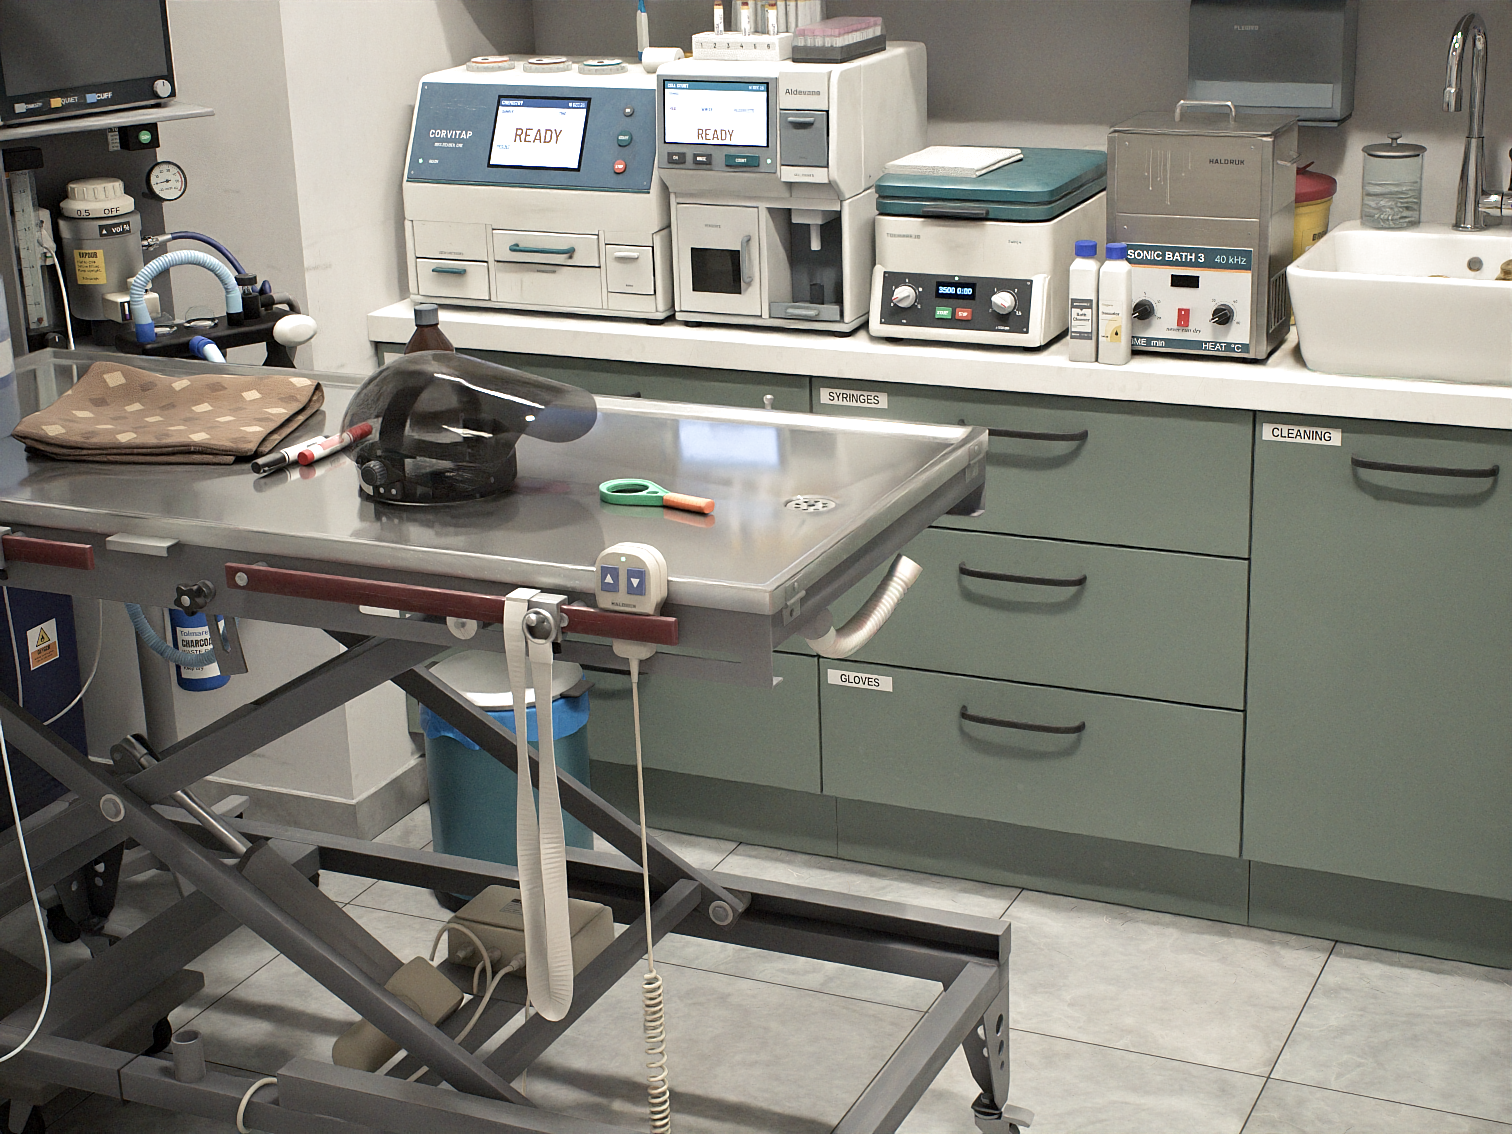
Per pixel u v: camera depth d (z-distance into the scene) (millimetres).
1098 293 3565
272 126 3838
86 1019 3107
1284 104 3831
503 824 3870
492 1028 3154
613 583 2425
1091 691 3747
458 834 3899
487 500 2749
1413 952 3713
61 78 3515
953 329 3676
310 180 3884
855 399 3756
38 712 4172
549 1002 2595
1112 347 3560
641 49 4111
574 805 3293
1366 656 3540
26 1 3453
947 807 3905
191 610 2665
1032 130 4128
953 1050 2993
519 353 3985
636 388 3912
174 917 3335
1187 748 3700
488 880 3428
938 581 3790
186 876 2874
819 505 2705
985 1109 3198
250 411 3061
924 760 3896
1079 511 3658
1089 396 3576
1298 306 3450
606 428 3023
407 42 4093
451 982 3161
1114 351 3560
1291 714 3614
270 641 4152
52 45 3495
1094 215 3790
